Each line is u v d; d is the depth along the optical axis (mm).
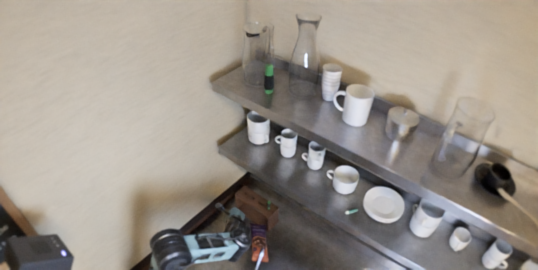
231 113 1340
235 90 1044
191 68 1049
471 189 726
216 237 926
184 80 1047
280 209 1580
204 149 1295
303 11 989
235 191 1652
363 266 1335
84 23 687
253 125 1222
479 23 668
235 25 1126
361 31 897
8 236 701
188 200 1351
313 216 1490
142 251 1232
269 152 1258
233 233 958
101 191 945
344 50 969
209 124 1254
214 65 1132
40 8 584
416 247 929
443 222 998
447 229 976
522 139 722
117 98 862
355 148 840
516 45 631
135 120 949
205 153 1312
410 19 782
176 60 981
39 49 623
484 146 794
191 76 1065
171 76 994
